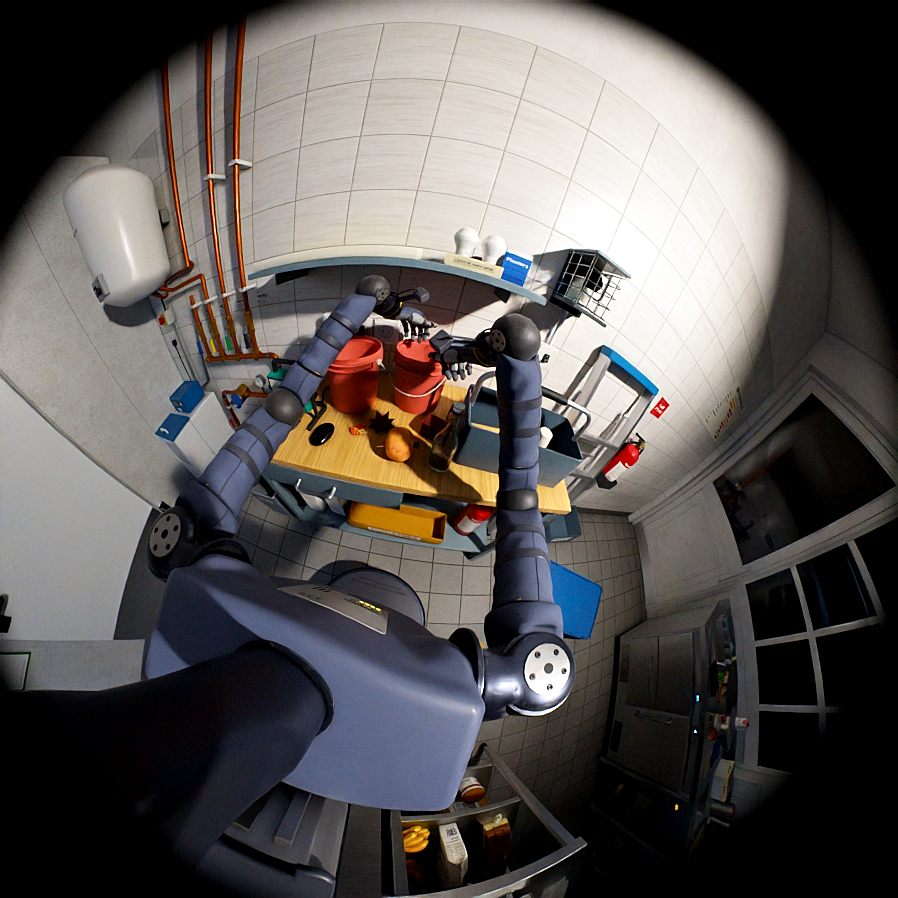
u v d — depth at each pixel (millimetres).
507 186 201
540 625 168
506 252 355
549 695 89
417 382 574
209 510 159
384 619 203
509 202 245
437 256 428
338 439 572
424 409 668
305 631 91
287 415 339
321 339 325
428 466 578
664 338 400
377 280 303
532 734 467
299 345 682
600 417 825
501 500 397
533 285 457
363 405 627
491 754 338
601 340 536
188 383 639
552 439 686
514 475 356
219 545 140
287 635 82
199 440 758
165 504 648
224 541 150
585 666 810
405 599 881
